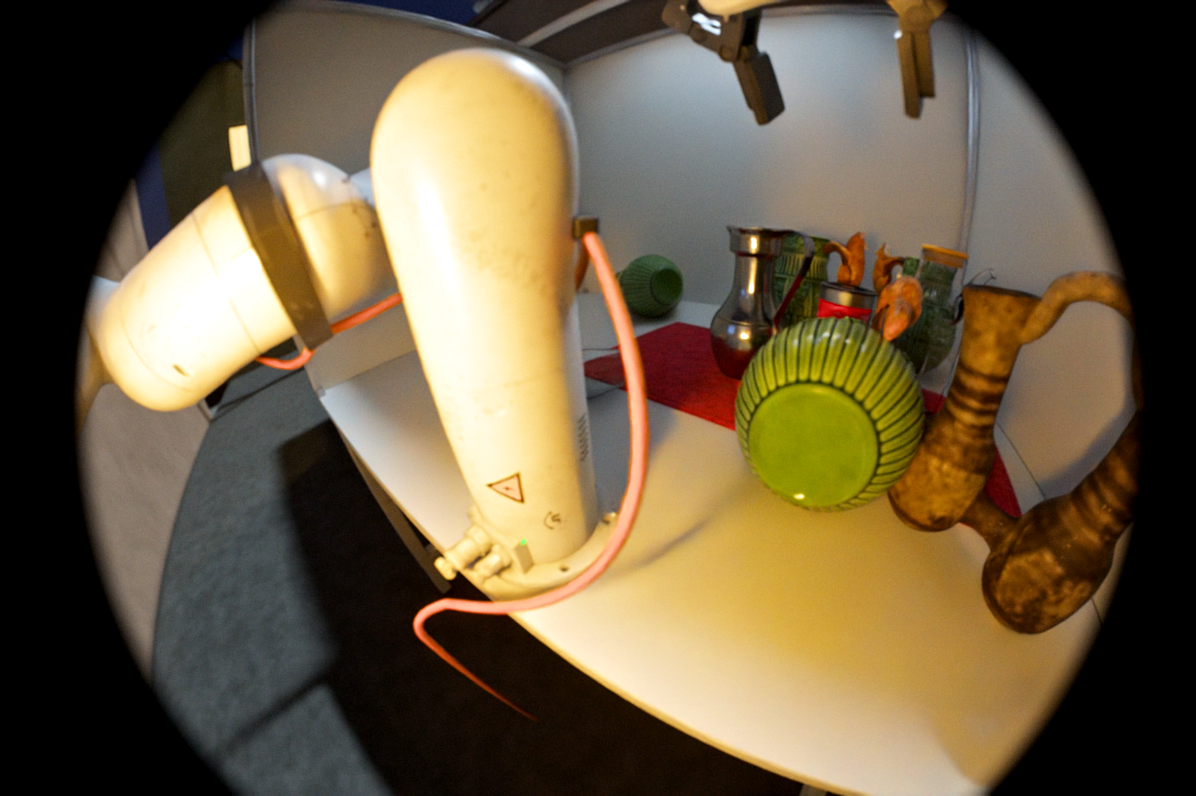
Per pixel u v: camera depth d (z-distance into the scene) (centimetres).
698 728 12.9
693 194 83.3
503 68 7.9
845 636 15.8
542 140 10.1
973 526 16.2
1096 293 5.7
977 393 14.8
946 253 25.5
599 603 20.5
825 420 18.2
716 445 35.2
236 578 86.3
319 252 9.5
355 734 52.0
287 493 139.2
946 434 17.5
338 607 87.2
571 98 84.1
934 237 51.4
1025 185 21.4
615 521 25.7
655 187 88.2
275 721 46.1
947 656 12.0
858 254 41.3
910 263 43.1
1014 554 11.6
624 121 80.9
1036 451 22.5
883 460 16.5
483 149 9.2
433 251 11.1
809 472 20.0
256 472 155.3
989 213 34.3
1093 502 6.7
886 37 31.4
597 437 37.9
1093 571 5.8
